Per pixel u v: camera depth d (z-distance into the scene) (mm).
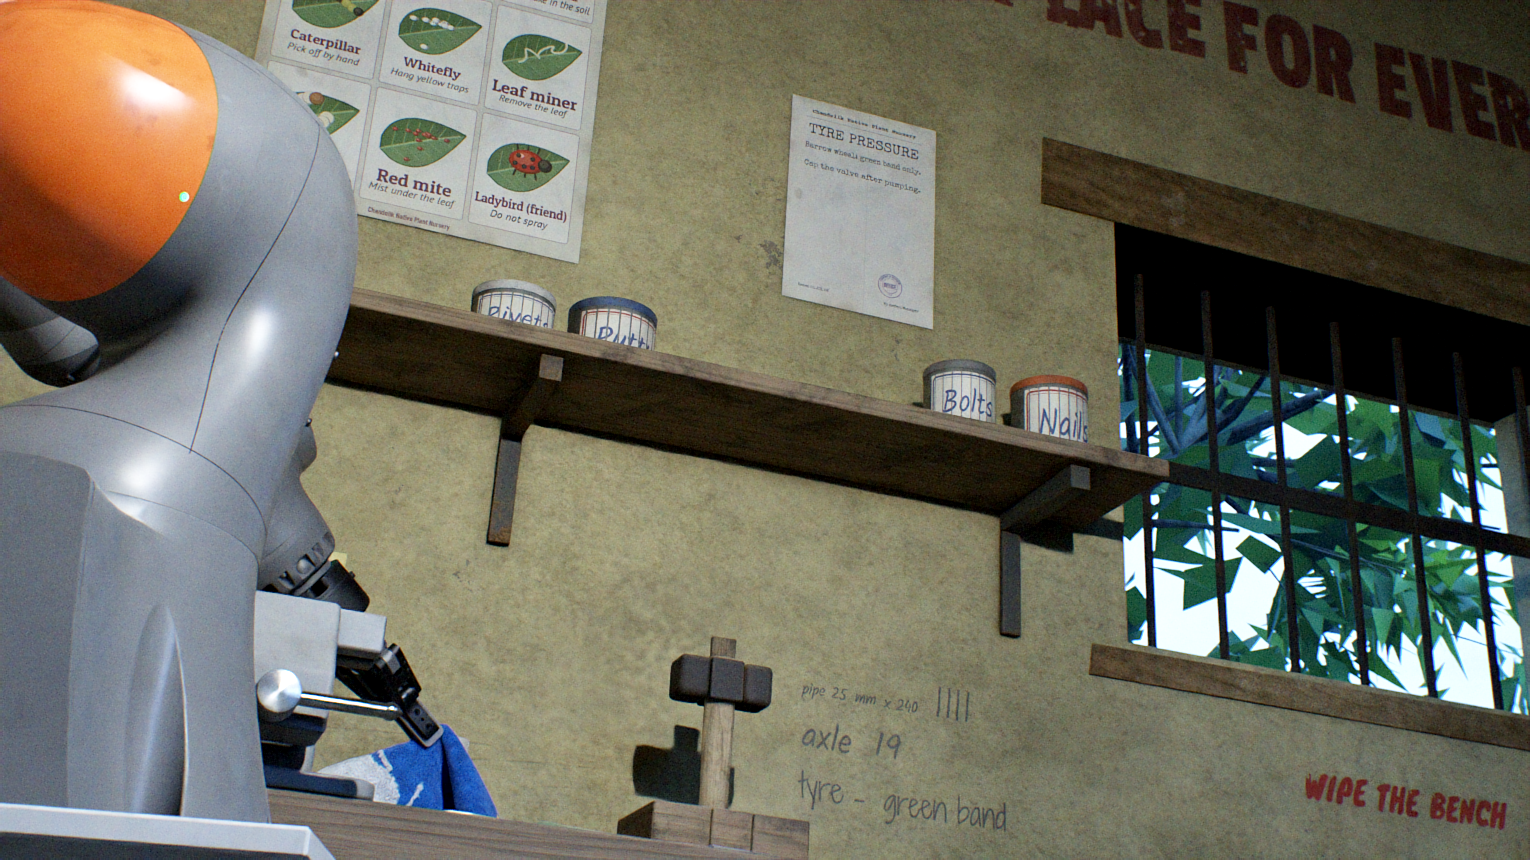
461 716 1937
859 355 2280
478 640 1975
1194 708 2247
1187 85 2649
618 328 2030
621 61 2330
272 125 941
